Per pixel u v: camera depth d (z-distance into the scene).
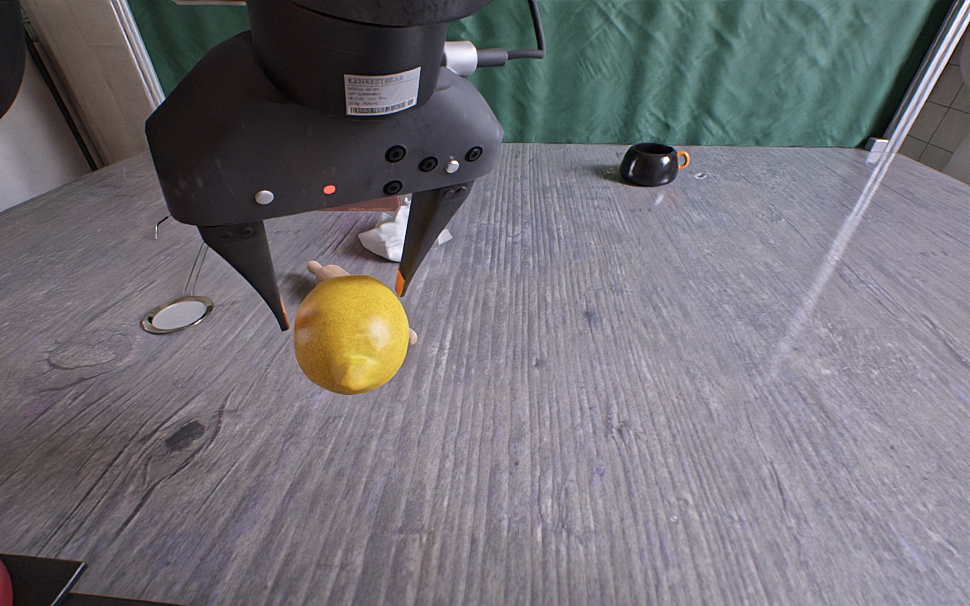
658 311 0.561
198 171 0.135
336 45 0.111
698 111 1.087
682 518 0.344
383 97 0.127
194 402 0.447
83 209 0.847
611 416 0.426
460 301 0.585
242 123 0.128
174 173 0.135
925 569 0.312
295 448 0.401
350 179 0.163
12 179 1.563
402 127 0.152
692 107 1.085
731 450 0.394
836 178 0.930
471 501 0.358
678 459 0.387
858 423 0.416
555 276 0.632
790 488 0.363
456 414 0.431
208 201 0.145
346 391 0.267
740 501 0.355
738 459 0.386
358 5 0.093
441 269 0.651
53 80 1.683
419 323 0.547
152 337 0.532
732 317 0.549
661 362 0.486
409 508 0.354
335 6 0.093
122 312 0.574
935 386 0.452
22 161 1.591
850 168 0.978
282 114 0.129
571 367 0.481
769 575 0.310
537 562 0.319
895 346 0.502
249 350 0.511
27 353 0.511
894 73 0.998
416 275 0.638
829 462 0.383
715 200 0.844
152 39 1.107
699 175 0.954
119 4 1.035
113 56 1.623
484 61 0.164
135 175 0.999
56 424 0.427
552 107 1.113
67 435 0.416
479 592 0.304
